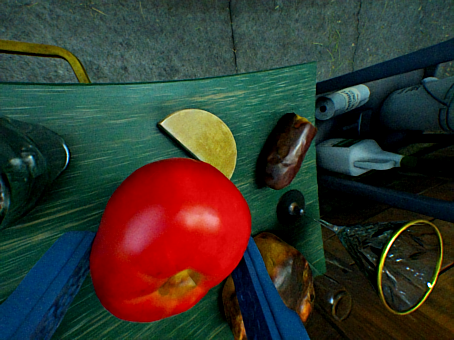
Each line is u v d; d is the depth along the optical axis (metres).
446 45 0.517
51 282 0.063
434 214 0.610
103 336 0.283
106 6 0.661
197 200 0.059
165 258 0.056
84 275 0.077
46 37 0.618
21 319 0.055
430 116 0.959
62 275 0.065
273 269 0.306
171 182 0.061
